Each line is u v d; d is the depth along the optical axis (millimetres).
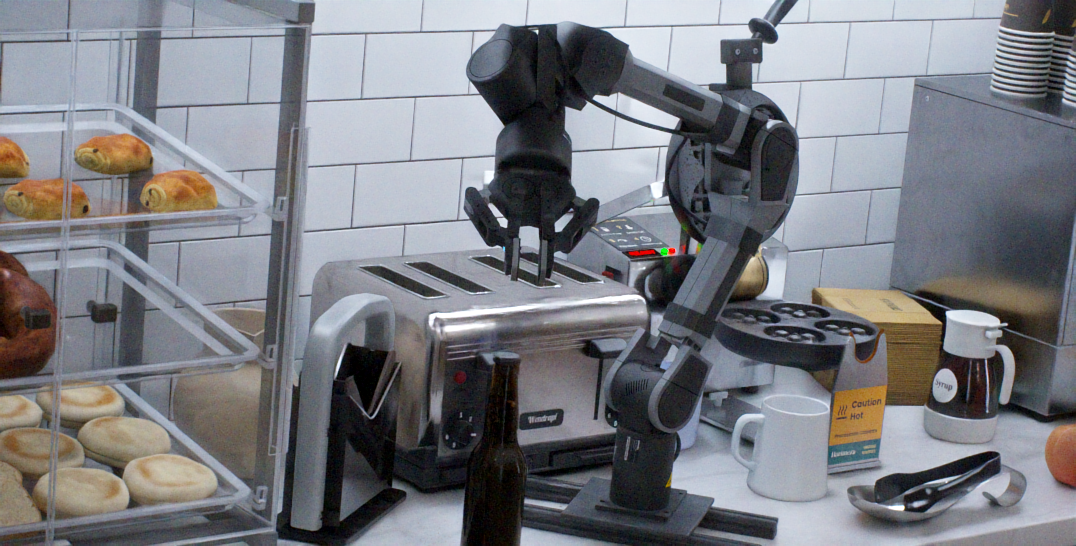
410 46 3217
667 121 3482
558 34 2706
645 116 3458
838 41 3628
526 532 2885
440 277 3125
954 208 3550
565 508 2890
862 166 3710
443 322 2935
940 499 3040
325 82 3157
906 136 3747
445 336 2931
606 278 3149
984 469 3078
